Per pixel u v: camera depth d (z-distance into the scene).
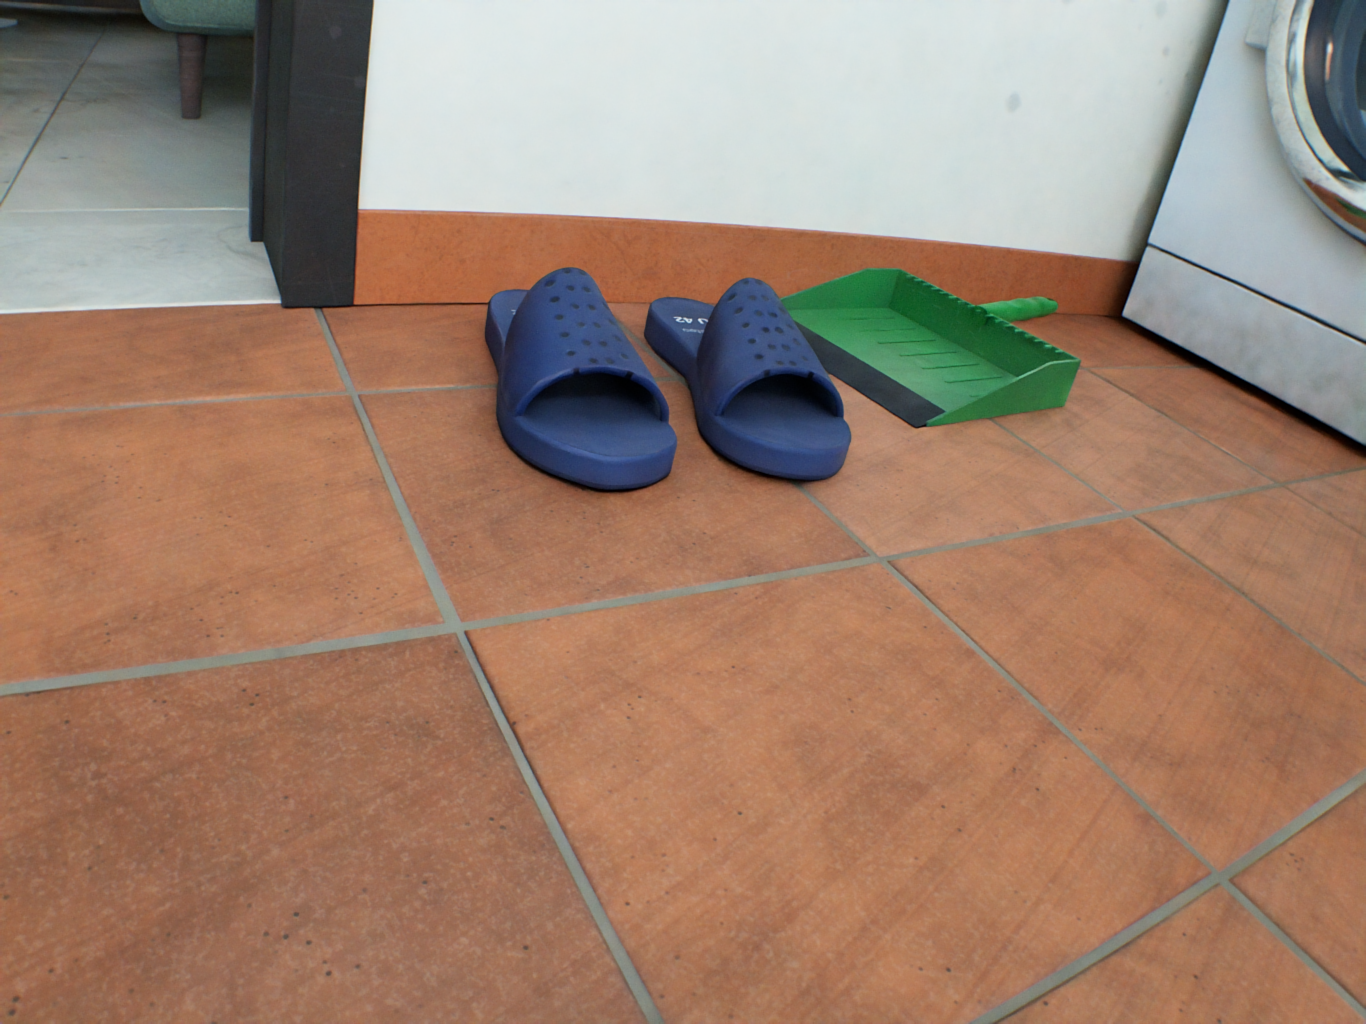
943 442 0.726
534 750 0.368
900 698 0.440
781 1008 0.286
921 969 0.308
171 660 0.368
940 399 0.794
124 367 0.581
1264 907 0.355
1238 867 0.376
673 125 0.808
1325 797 0.427
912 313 0.994
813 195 0.918
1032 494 0.675
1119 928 0.337
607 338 0.598
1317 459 0.895
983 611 0.523
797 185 0.903
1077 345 1.070
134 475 0.476
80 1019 0.232
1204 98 1.040
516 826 0.333
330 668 0.384
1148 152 1.124
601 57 0.745
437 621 0.428
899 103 0.908
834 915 0.323
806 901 0.327
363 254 0.726
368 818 0.322
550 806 0.347
